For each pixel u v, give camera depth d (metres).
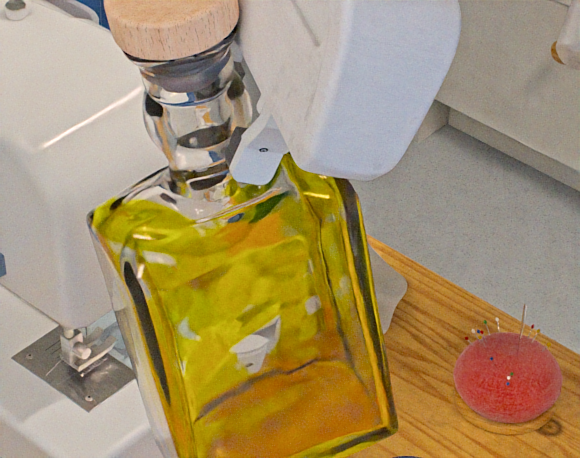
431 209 2.433
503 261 2.349
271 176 0.695
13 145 0.850
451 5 0.610
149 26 0.649
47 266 0.883
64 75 0.885
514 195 2.462
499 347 1.096
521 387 1.072
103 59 0.897
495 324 1.169
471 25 2.370
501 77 2.381
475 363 1.087
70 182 0.851
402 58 0.600
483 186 2.476
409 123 0.615
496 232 2.397
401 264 1.214
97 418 0.987
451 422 1.097
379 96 0.604
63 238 0.863
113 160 0.867
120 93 0.881
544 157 2.486
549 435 1.090
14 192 0.868
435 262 2.344
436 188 2.470
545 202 2.451
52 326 1.045
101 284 0.897
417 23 0.600
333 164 0.615
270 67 0.648
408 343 1.152
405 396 1.113
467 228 2.402
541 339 1.158
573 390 1.121
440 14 0.605
